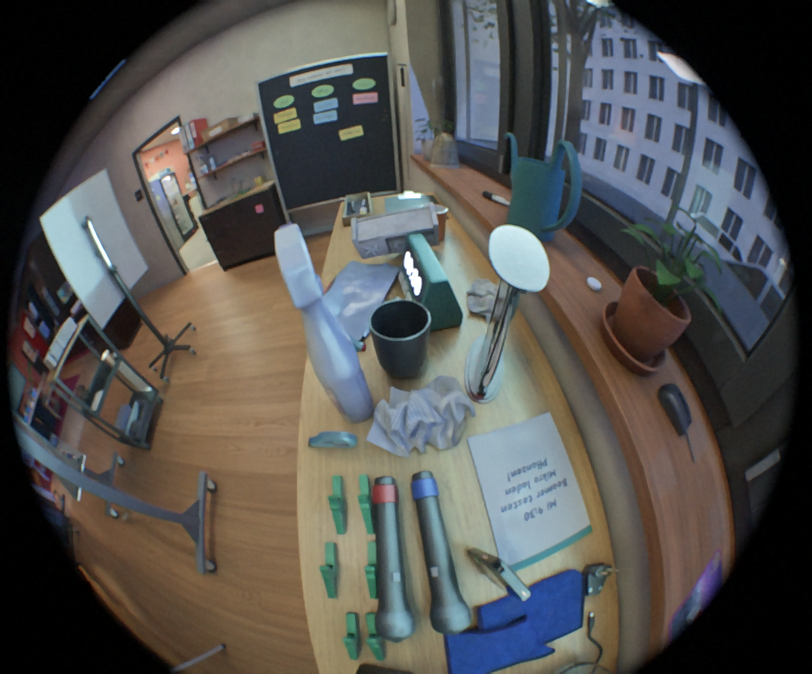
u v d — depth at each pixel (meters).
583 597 0.142
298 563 0.735
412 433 0.328
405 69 0.907
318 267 2.128
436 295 0.399
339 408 0.321
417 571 0.221
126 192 1.255
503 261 0.227
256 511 0.879
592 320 0.296
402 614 0.160
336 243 0.732
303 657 0.381
